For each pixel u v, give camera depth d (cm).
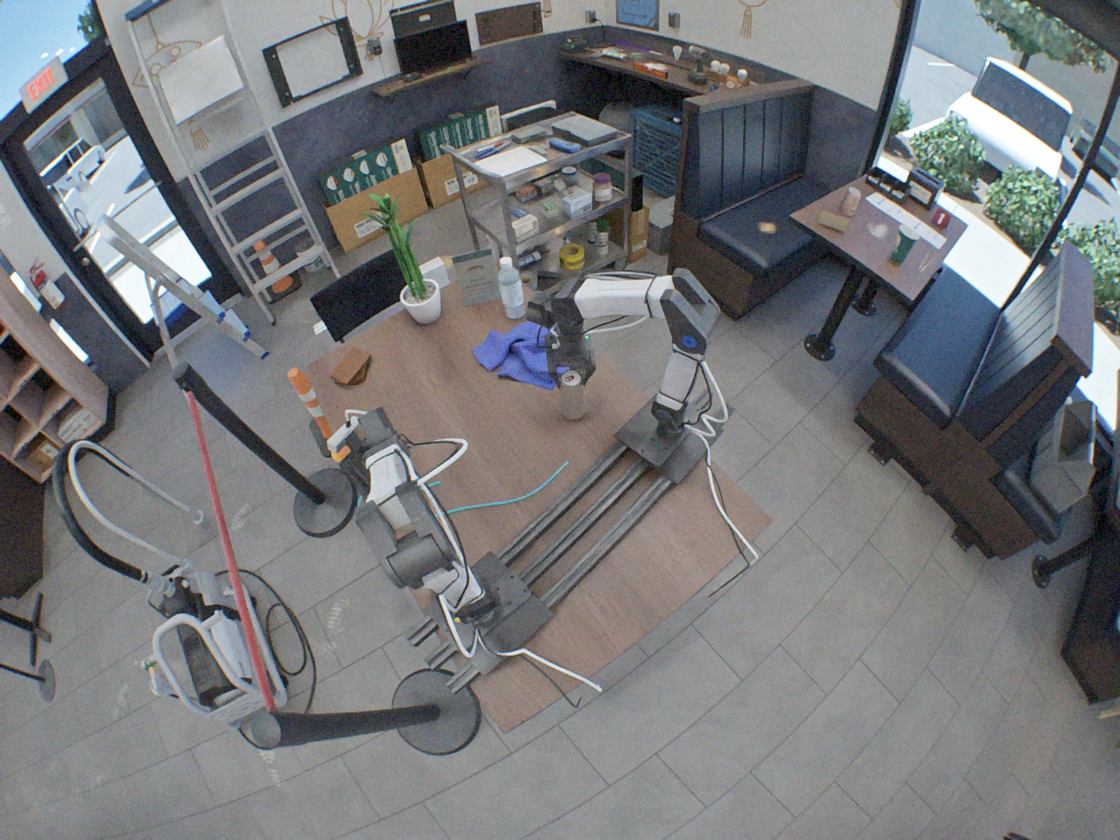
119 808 83.2
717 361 219.2
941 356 155.8
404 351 134.9
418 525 55.6
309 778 118.0
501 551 95.4
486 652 82.4
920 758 101.2
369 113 251.3
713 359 220.1
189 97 158.9
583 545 98.1
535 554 97.6
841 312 192.8
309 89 215.2
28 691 105.0
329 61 209.7
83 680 123.6
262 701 121.0
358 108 244.1
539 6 255.2
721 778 115.8
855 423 192.5
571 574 91.6
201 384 112.9
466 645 82.4
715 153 190.7
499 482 108.3
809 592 151.9
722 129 184.5
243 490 194.2
